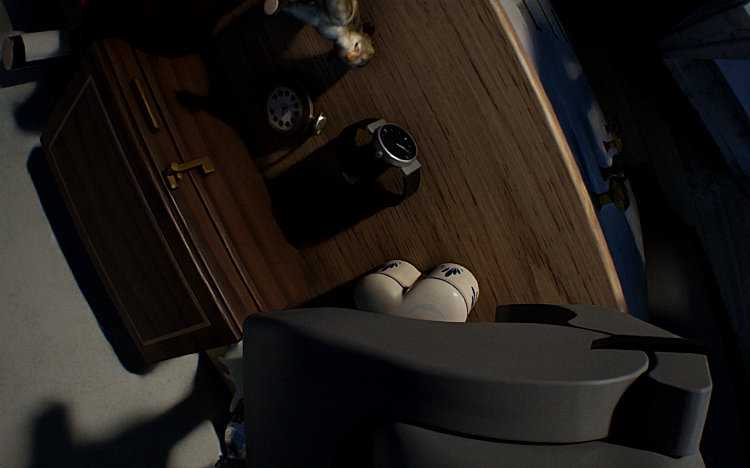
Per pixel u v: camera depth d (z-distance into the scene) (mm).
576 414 65
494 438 70
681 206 972
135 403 476
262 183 397
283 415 102
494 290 334
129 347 495
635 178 1009
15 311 398
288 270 388
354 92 333
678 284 728
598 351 81
